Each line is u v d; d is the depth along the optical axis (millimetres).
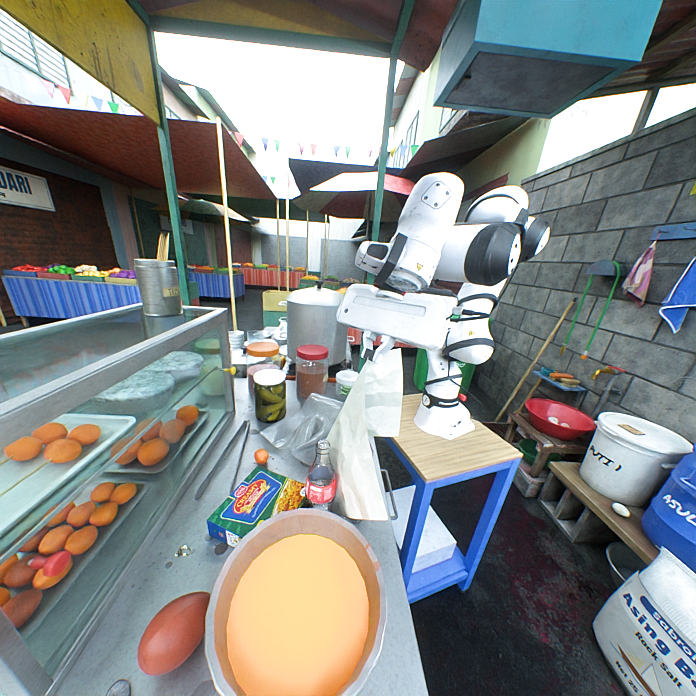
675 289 1244
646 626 815
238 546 341
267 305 3730
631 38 182
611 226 1657
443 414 887
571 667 926
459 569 1063
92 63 488
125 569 361
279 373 725
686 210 1304
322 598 322
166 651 272
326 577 344
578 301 1850
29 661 245
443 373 855
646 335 1440
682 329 1293
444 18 555
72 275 3658
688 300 1222
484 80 218
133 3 563
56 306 3785
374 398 484
